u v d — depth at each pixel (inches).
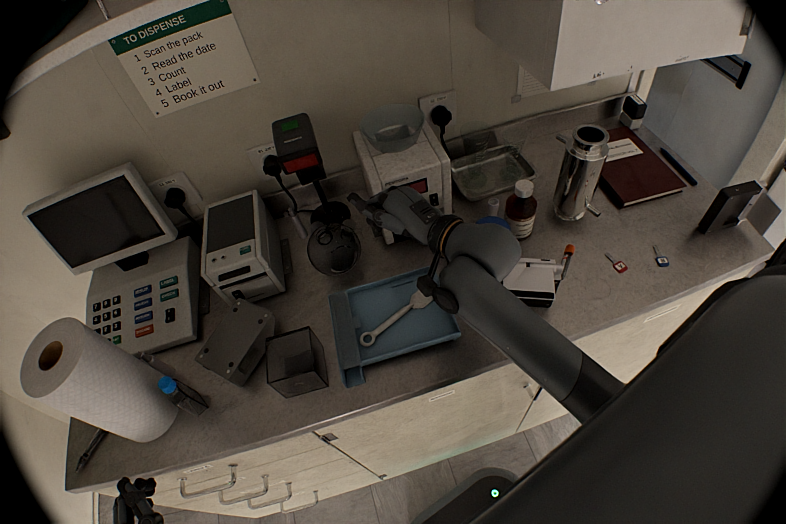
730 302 5.03
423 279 19.42
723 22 20.13
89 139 25.22
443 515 41.33
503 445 53.86
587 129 25.73
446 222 20.71
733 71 58.23
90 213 25.78
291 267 31.04
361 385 24.60
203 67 24.26
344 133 31.73
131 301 28.94
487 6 24.69
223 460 25.56
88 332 19.02
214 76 24.96
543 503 3.84
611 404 5.01
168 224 28.76
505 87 32.65
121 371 20.50
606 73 21.34
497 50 29.73
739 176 62.48
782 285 4.64
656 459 3.66
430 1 25.44
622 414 4.41
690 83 69.19
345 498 52.28
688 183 31.15
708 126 68.68
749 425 3.57
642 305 25.22
